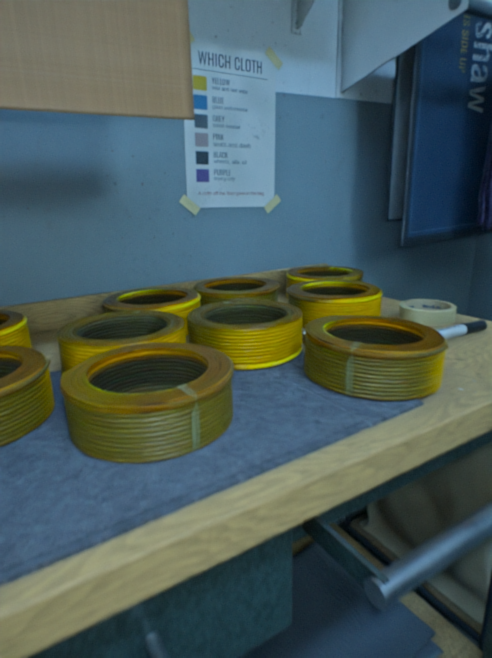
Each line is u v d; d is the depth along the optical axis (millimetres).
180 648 351
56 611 262
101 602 276
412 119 907
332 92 998
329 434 407
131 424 361
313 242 1071
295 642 871
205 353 463
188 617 347
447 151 981
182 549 300
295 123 968
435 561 355
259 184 955
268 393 494
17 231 741
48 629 262
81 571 271
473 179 1058
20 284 763
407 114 954
